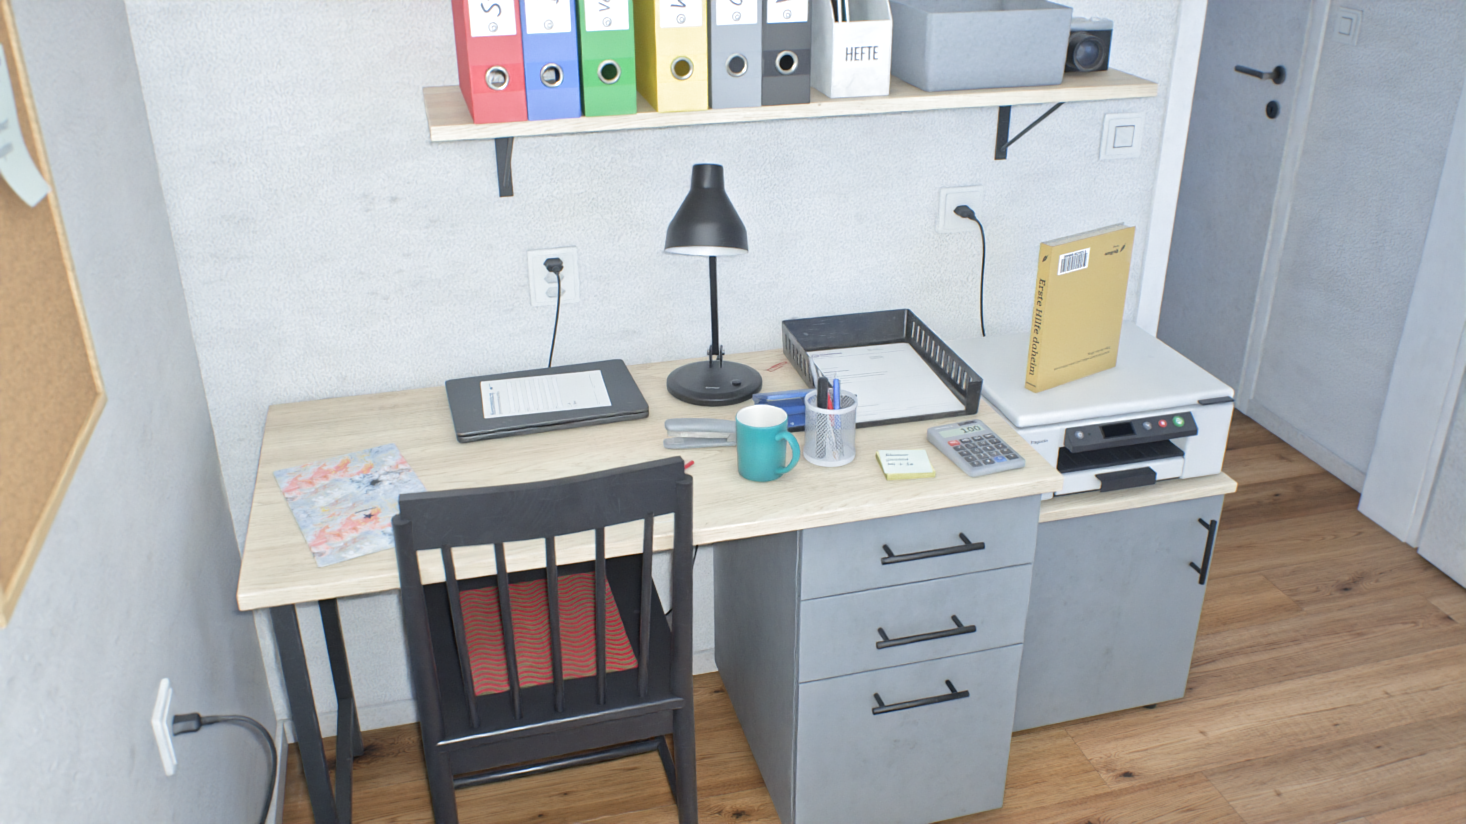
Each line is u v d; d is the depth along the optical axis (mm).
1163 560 2273
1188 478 2228
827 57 1859
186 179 1927
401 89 1956
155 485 1644
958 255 2356
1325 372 3391
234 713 1986
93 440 1375
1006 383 2185
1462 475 2846
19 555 1063
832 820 2107
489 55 1679
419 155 2008
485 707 1819
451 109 1803
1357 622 2764
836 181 2224
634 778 2326
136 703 1416
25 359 1142
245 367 2081
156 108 1871
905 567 1910
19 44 1215
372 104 1954
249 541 1703
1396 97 3022
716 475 1873
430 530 1557
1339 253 3282
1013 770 2341
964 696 2002
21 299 1151
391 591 2341
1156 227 2435
